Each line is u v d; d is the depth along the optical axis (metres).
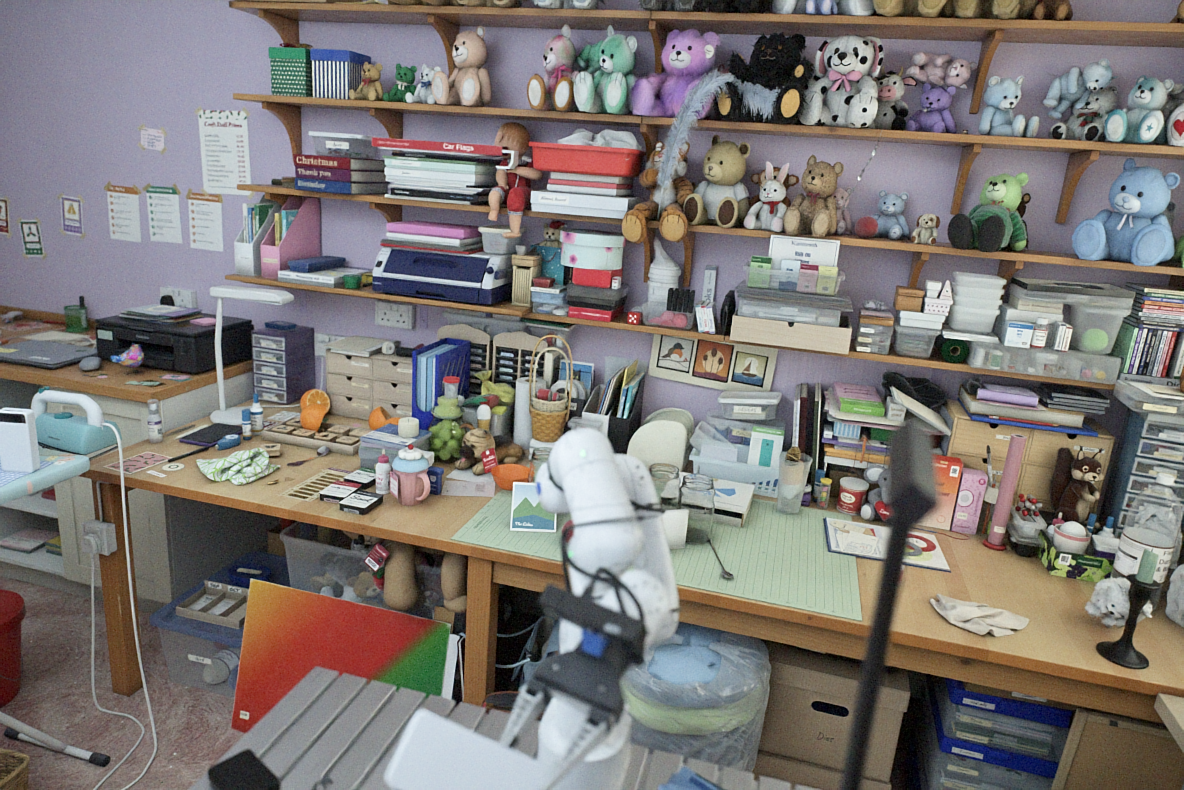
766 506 2.319
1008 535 2.201
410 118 2.727
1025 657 1.657
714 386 2.640
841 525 2.205
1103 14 2.134
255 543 3.164
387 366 2.745
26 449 1.855
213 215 3.029
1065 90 2.126
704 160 2.349
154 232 3.120
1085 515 2.115
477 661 2.060
